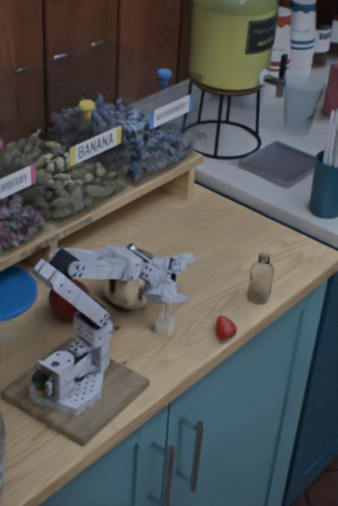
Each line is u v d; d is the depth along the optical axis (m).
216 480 1.703
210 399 1.516
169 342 1.395
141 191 1.599
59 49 1.675
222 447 1.654
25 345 1.370
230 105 2.094
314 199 1.681
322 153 1.673
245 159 1.851
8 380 1.303
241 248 1.627
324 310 1.756
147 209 1.722
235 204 1.756
